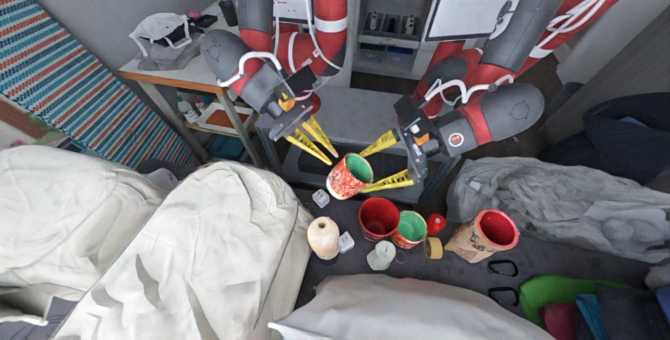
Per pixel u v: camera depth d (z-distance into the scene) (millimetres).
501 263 586
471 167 1318
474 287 556
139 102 1098
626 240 788
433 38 706
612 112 1113
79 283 372
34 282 332
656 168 954
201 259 370
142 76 1023
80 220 362
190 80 987
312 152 480
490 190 1142
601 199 841
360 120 1064
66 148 902
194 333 306
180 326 312
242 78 427
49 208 354
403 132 479
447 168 1025
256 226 418
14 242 322
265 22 543
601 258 599
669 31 1122
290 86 363
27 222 338
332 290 382
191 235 390
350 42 1441
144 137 1098
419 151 438
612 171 1067
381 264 531
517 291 552
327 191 1540
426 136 414
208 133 1812
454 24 681
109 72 984
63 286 366
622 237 760
